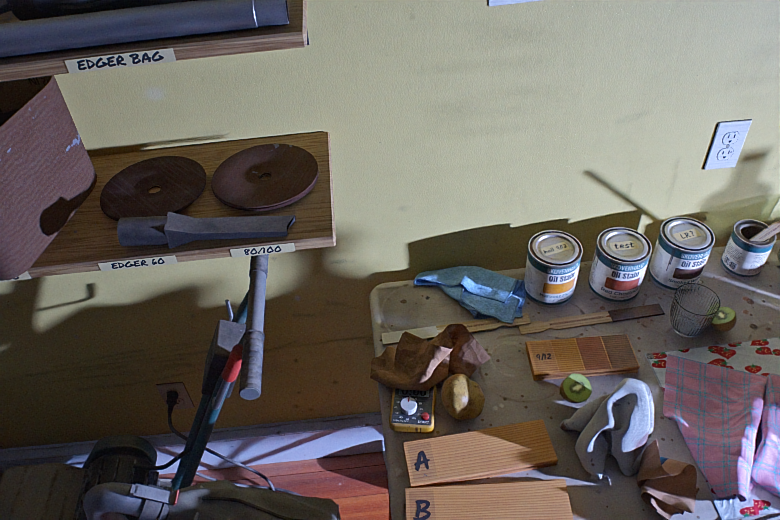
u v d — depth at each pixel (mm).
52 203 980
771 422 1069
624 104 1191
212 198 1041
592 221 1387
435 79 1122
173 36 739
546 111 1187
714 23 1092
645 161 1288
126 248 962
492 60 1106
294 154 1096
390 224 1341
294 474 1882
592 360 1200
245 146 1148
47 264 946
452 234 1376
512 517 990
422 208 1319
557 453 1086
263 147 1118
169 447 1805
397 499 1043
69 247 972
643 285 1358
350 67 1091
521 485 1028
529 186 1305
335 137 1184
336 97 1128
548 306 1326
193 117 1128
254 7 723
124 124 1124
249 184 1040
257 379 973
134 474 1487
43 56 736
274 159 1088
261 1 723
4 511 1466
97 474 1473
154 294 1416
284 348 1584
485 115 1181
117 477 1463
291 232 967
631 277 1269
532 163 1266
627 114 1206
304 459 1913
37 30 714
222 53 742
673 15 1076
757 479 1016
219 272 1389
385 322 1325
